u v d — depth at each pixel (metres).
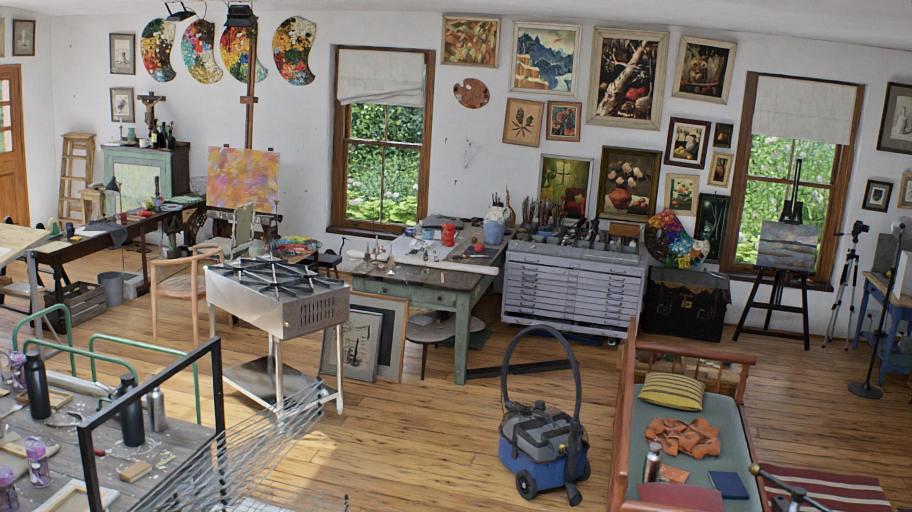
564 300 6.082
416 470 4.073
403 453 4.242
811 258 6.043
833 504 3.856
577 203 6.779
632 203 6.653
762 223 6.106
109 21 7.572
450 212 7.137
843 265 6.326
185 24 7.353
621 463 2.762
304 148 7.354
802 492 2.170
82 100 7.904
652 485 3.125
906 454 4.420
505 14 6.545
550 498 3.877
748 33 6.068
